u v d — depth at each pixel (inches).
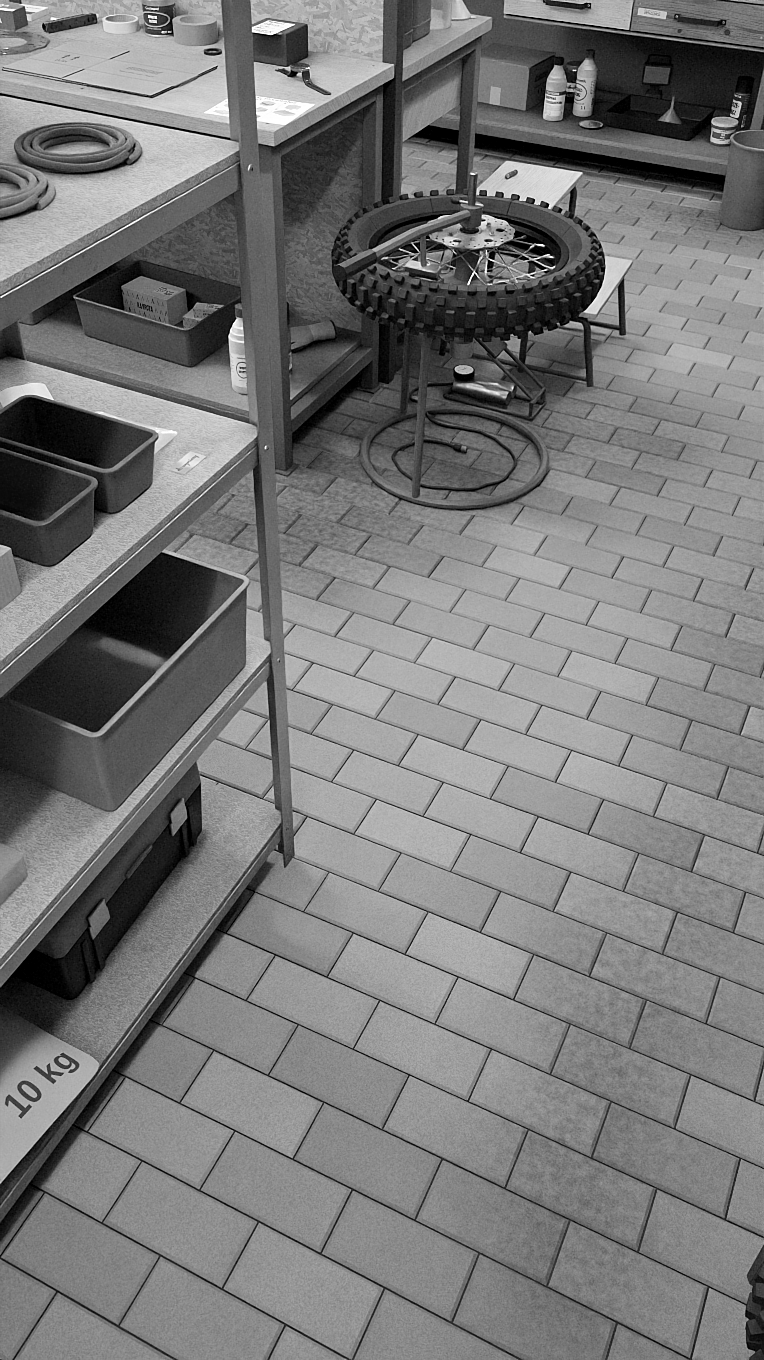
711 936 79.90
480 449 127.33
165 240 140.39
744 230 174.91
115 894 70.18
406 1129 69.25
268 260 107.92
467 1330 61.41
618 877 83.55
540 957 78.64
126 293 134.27
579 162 196.62
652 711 96.55
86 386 63.83
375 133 117.36
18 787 61.75
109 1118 69.55
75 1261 63.50
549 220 114.59
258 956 78.13
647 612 106.36
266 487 62.34
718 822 87.55
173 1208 65.67
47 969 68.06
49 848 58.70
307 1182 66.85
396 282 102.60
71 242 42.89
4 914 55.66
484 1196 66.42
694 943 79.45
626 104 195.81
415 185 187.65
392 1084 71.38
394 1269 63.41
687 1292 62.77
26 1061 63.50
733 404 135.46
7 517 49.68
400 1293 62.63
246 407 120.73
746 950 79.10
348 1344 60.66
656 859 85.10
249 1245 64.26
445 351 142.24
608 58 203.50
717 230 175.49
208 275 140.58
